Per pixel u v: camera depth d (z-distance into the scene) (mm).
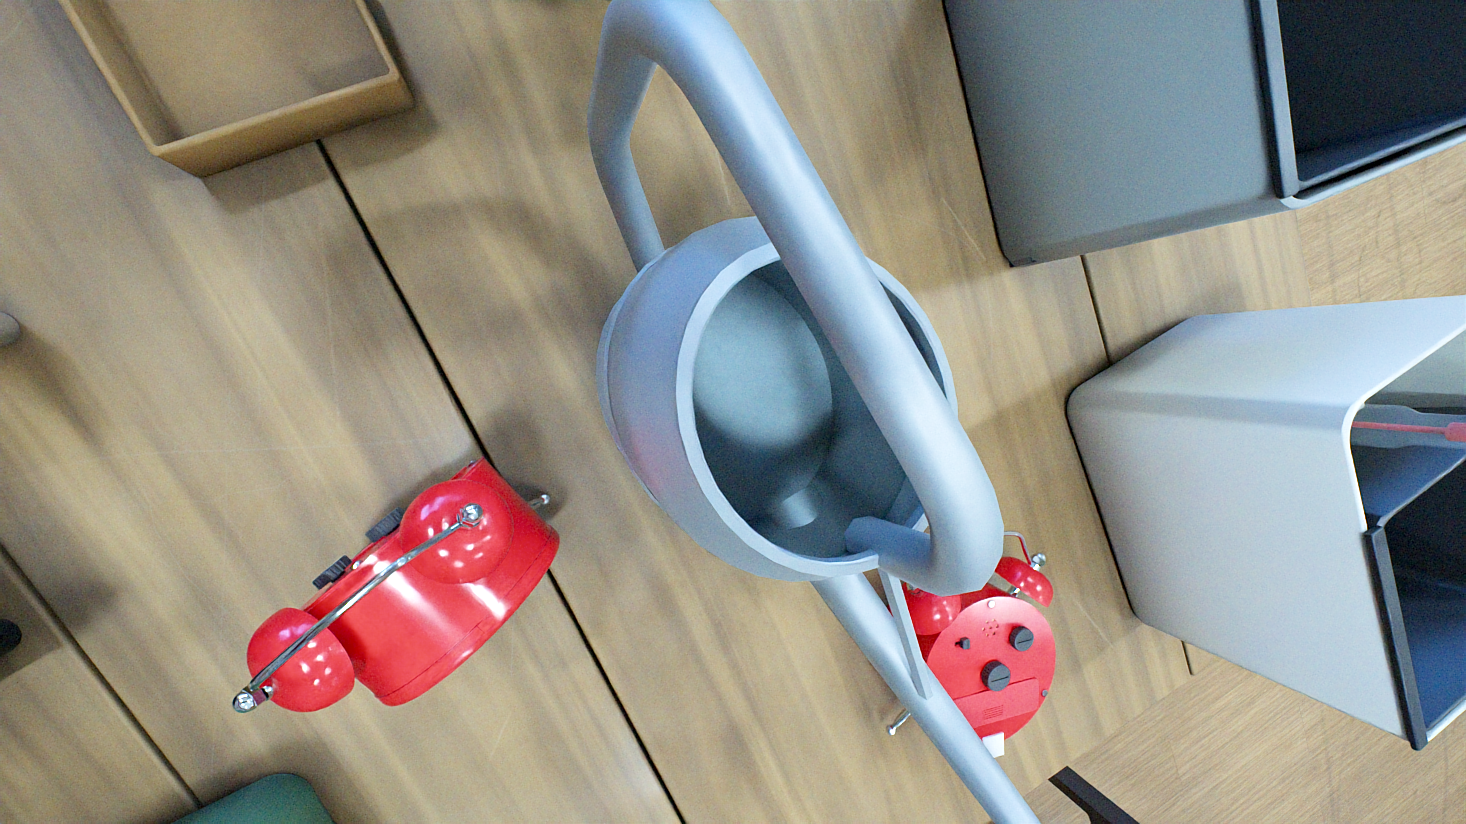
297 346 228
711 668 291
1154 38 203
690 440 139
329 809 251
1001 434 321
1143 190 225
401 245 233
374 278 232
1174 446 275
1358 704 256
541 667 269
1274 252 359
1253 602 278
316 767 248
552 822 279
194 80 206
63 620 218
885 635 228
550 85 241
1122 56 214
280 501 233
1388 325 242
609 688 281
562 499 262
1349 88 236
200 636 231
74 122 202
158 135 194
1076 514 342
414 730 257
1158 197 221
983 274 306
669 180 258
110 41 193
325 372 232
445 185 235
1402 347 225
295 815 229
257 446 228
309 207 224
